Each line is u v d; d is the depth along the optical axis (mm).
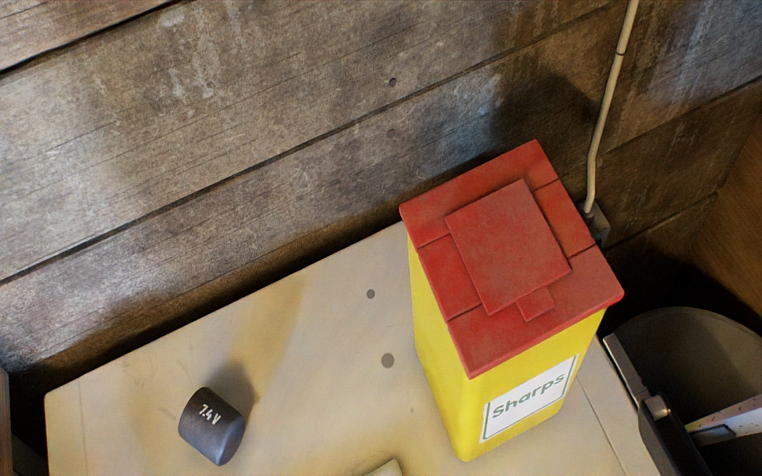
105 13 448
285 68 545
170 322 706
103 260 603
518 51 653
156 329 704
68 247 577
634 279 1184
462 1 577
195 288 685
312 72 560
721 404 1108
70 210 551
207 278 682
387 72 596
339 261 675
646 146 881
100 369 643
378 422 592
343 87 586
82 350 676
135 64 485
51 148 503
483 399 463
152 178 564
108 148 525
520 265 443
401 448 579
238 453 591
